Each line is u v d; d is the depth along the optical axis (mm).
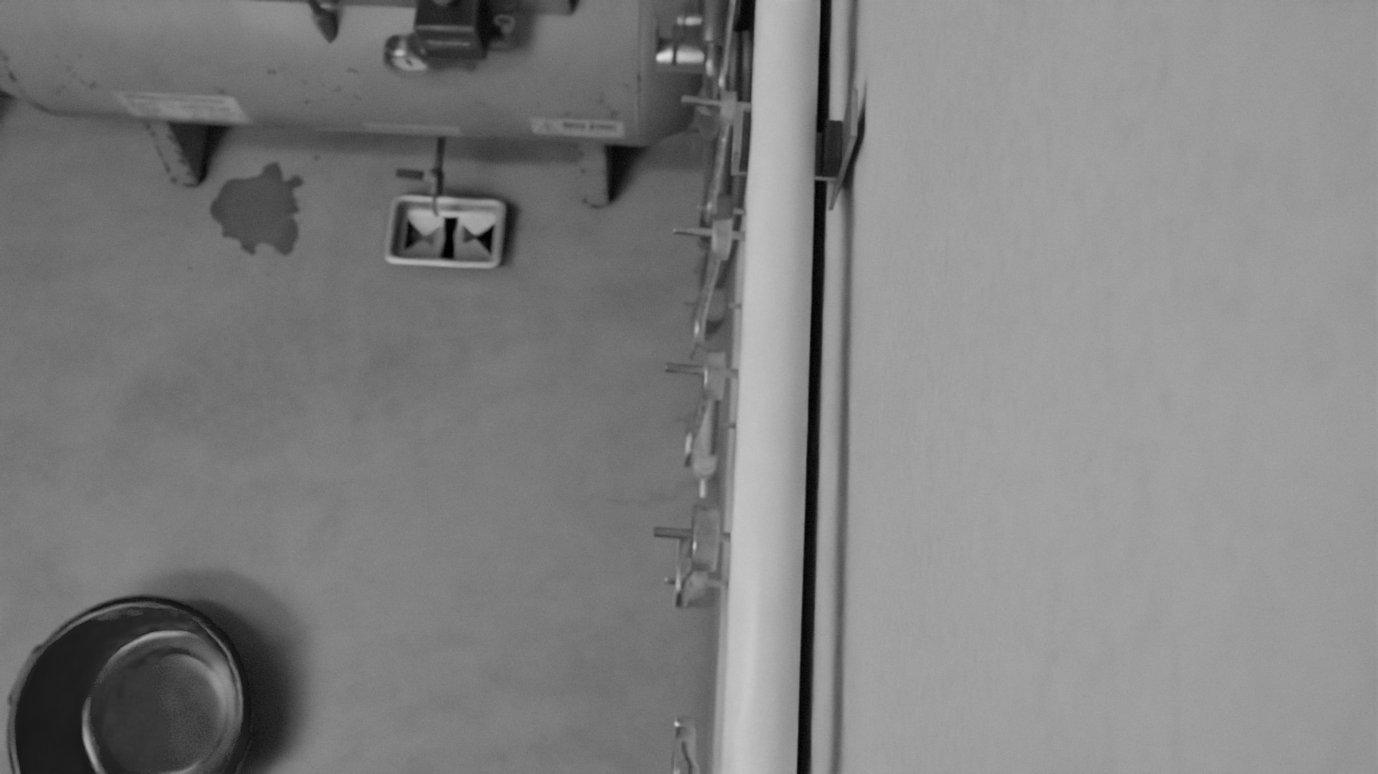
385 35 1687
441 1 1524
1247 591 111
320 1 1665
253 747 1920
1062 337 173
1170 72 137
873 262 378
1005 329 206
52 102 1828
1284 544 105
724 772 374
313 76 1738
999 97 220
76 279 2137
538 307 2120
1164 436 133
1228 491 116
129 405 2074
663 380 2083
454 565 1998
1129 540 142
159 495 2031
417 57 1616
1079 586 159
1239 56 119
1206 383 123
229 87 1765
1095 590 153
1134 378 143
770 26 440
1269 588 107
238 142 2209
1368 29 96
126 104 1821
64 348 2102
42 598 1985
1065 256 174
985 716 205
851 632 382
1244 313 115
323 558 2001
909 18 332
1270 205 111
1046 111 188
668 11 1674
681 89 1751
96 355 2099
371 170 2193
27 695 1819
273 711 1935
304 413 2069
